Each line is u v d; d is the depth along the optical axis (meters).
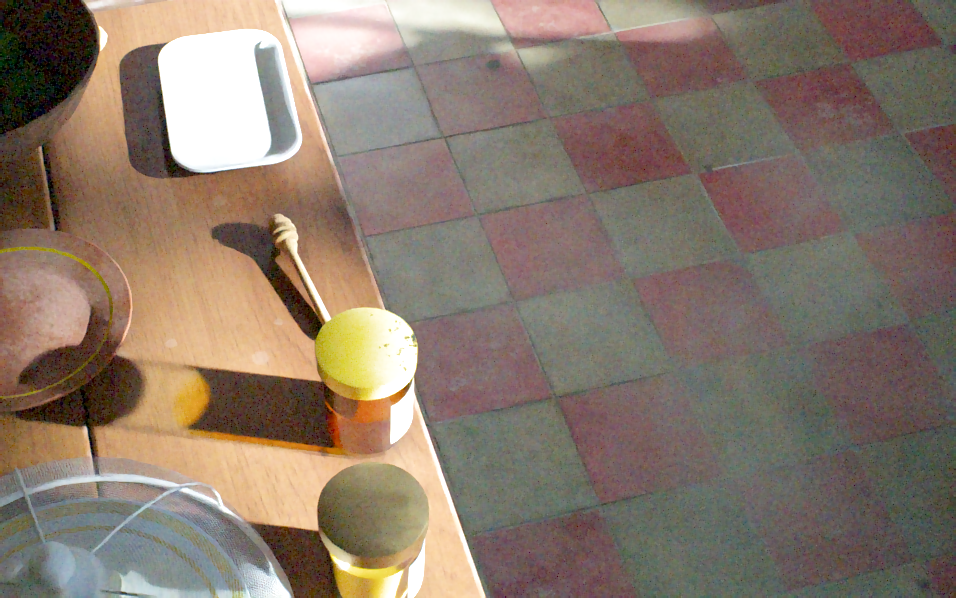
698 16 2.867
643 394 2.260
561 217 2.508
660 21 2.855
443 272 2.426
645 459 2.181
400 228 2.492
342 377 1.056
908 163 2.594
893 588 2.038
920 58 2.781
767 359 2.304
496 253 2.454
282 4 2.896
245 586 1.031
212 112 1.375
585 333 2.340
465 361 2.303
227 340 1.203
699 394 2.259
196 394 1.166
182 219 1.293
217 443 1.135
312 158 1.344
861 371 2.288
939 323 2.352
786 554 2.074
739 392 2.262
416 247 2.464
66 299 1.224
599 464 2.175
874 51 2.795
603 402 2.250
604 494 2.140
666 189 2.552
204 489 1.108
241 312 1.222
